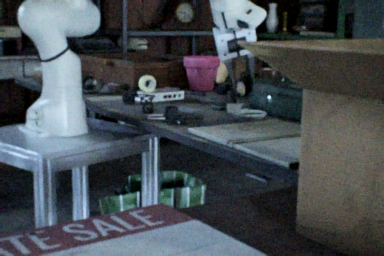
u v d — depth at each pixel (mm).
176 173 2643
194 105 1880
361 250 702
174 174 2644
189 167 3970
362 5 3407
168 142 4702
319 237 757
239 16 1389
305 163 764
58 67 1637
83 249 670
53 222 1506
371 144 675
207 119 1634
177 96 1990
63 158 1504
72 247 675
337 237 732
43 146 1542
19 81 2476
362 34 3427
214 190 3462
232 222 830
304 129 760
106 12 4512
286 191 979
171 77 2310
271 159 1164
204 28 4640
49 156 1468
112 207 2292
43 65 1656
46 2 1582
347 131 702
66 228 734
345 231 720
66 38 1674
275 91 1679
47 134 1661
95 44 4008
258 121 1533
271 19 4231
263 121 1534
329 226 741
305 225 776
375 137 669
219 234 722
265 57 680
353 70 589
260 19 1393
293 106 1625
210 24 5169
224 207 893
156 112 1737
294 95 1618
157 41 4905
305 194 770
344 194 715
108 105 1853
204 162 4110
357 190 698
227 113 1738
